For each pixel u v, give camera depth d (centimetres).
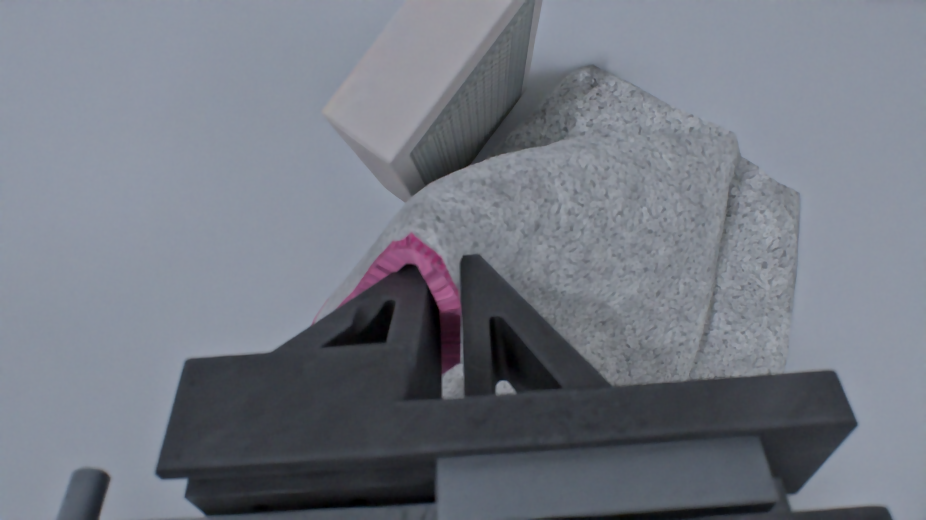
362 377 8.6
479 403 8.2
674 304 18.7
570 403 8.1
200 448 8.1
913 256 22.6
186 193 23.3
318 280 23.0
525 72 21.0
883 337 22.5
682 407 8.0
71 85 23.7
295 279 23.0
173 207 23.3
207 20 23.8
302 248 23.1
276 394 8.5
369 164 17.7
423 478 8.7
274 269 23.1
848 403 7.9
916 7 23.3
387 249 12.6
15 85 23.8
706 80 23.2
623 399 8.1
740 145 23.0
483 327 12.0
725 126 23.1
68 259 23.3
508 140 21.1
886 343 22.4
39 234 23.3
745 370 21.4
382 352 8.8
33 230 23.4
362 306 11.6
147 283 23.1
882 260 22.6
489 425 8.0
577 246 15.5
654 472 7.8
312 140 23.4
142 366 22.9
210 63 23.7
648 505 7.5
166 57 23.7
